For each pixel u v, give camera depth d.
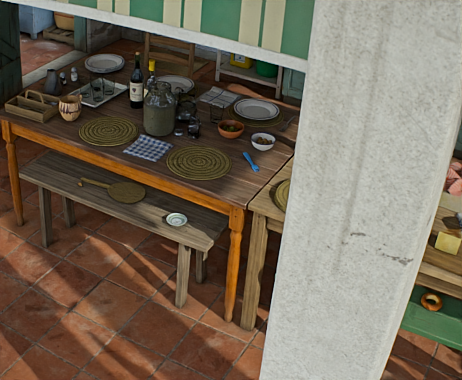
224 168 2.938
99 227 3.733
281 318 1.260
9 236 3.581
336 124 1.003
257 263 2.893
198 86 3.653
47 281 3.304
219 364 2.945
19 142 4.456
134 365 2.892
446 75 0.877
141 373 2.856
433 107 0.911
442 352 3.076
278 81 5.234
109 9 1.460
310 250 1.146
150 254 3.568
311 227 1.122
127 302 3.238
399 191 1.005
